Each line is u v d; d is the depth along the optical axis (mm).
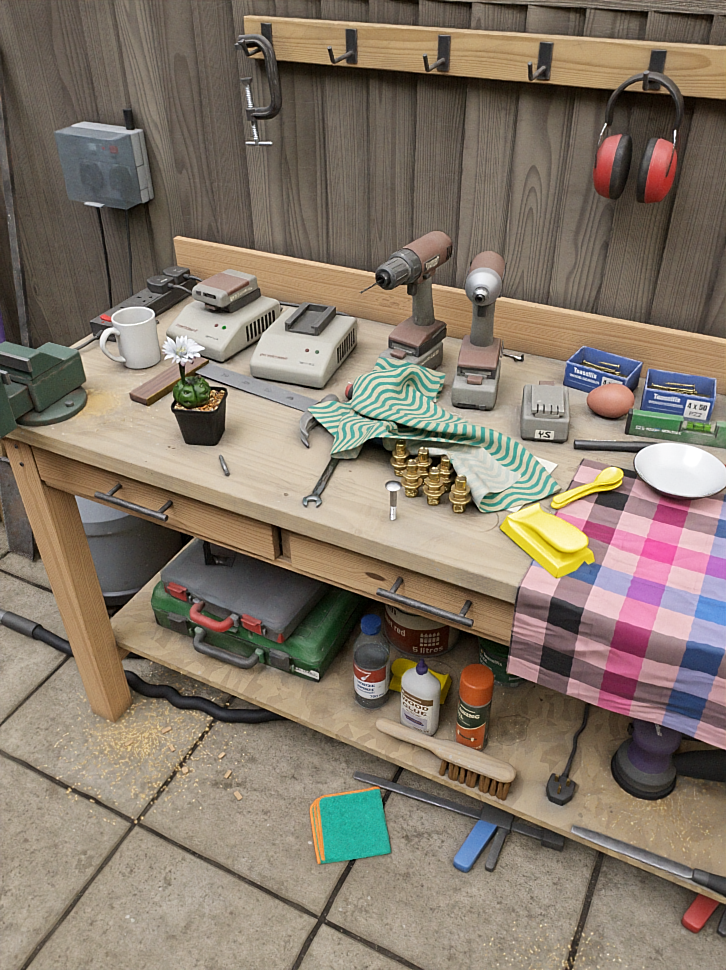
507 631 1205
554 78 1343
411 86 1484
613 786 1597
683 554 1146
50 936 1604
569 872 1688
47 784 1863
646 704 1103
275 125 1647
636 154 1370
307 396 1500
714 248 1401
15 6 1765
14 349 1386
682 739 1677
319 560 1311
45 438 1414
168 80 1695
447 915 1622
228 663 1854
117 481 1442
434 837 1751
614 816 1547
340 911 1631
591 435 1388
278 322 1595
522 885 1667
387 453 1353
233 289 1603
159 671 2122
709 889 1435
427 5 1391
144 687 2041
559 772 1623
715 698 1043
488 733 1697
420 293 1483
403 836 1754
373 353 1628
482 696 1553
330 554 1290
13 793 1847
